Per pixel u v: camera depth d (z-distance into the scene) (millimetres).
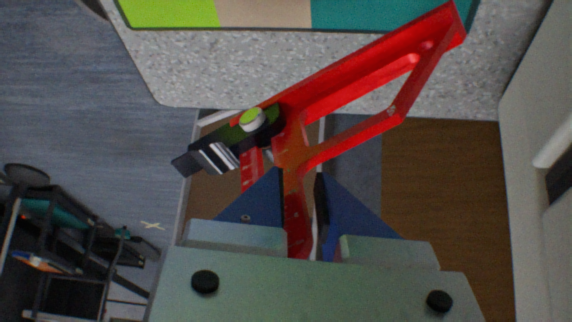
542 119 225
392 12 256
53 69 1699
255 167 207
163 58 320
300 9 262
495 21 256
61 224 3235
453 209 518
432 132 564
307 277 112
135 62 327
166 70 333
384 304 107
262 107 224
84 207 3185
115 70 1674
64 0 1359
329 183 173
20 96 1899
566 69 199
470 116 346
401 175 551
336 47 293
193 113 1900
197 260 112
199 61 320
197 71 331
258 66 319
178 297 101
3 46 1589
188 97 362
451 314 106
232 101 362
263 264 114
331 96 216
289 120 219
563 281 196
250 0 259
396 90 328
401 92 190
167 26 285
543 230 229
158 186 2671
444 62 294
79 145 2281
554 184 225
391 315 104
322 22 270
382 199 545
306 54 302
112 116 1984
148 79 345
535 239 235
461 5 245
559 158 225
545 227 219
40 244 2672
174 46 307
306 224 169
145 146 2217
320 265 116
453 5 204
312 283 110
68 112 1988
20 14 1428
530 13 247
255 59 312
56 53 1606
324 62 308
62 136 2208
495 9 248
